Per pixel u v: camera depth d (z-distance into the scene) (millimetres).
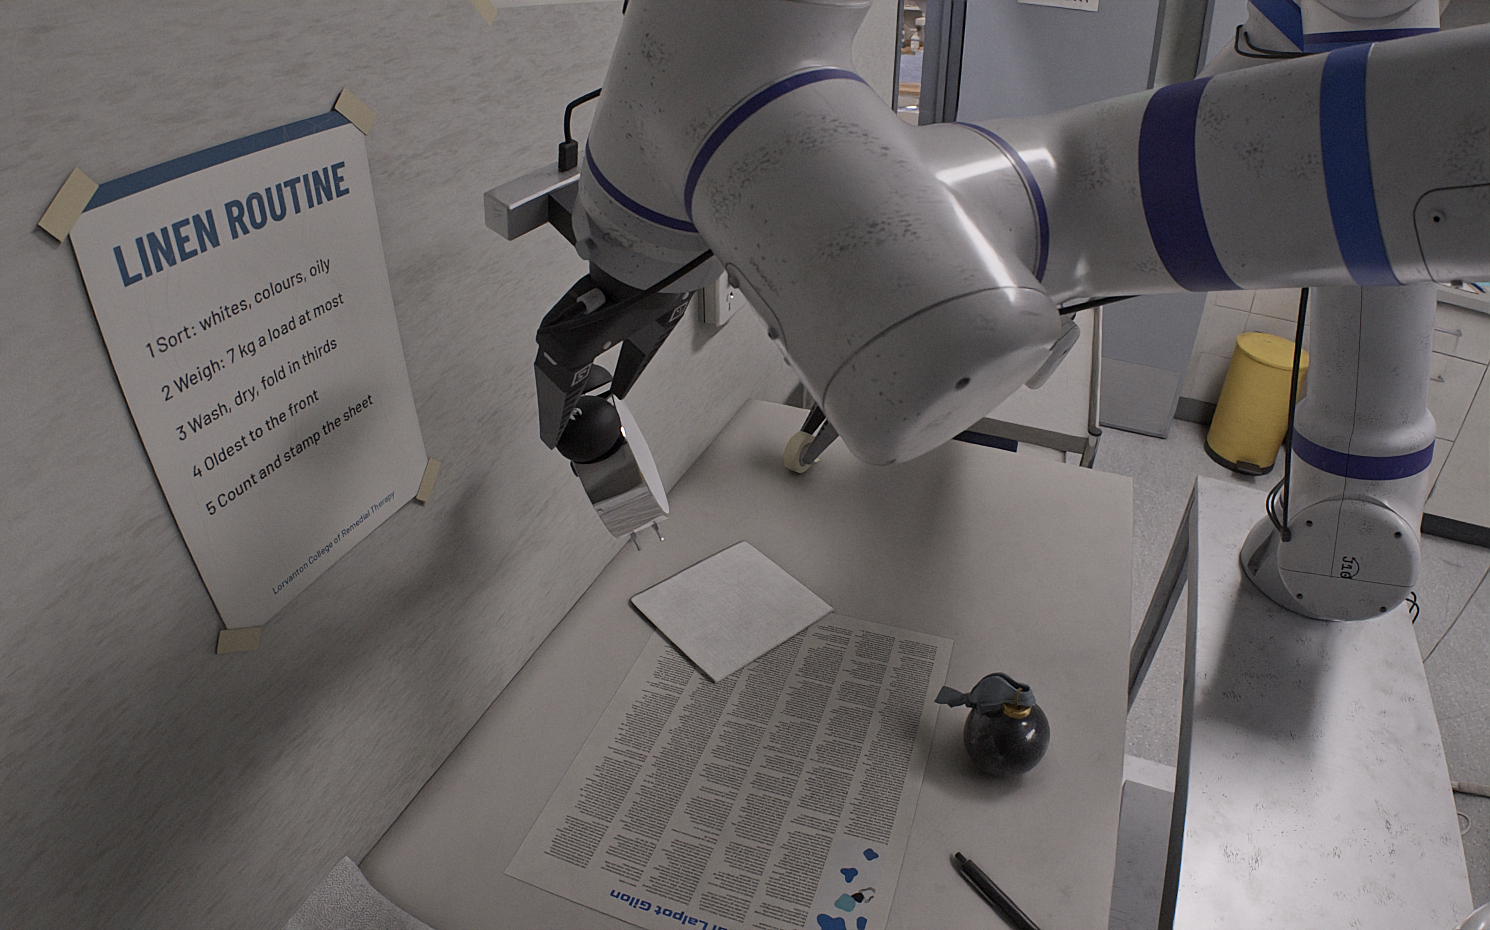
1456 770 1604
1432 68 216
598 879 622
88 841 372
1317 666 881
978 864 634
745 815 680
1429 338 657
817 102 302
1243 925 615
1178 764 828
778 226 300
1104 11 2292
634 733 755
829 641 862
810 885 621
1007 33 2447
